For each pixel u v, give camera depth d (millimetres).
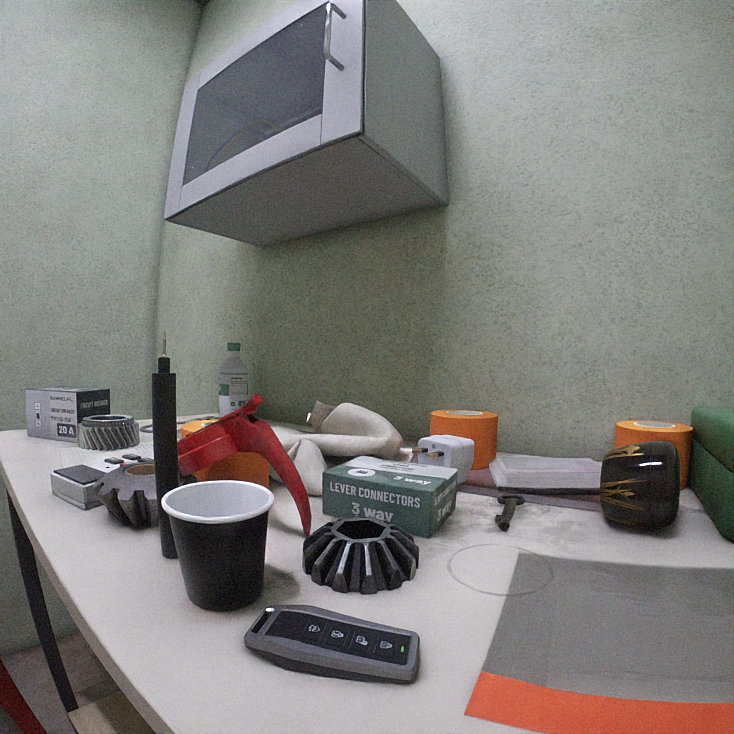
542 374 530
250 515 178
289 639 144
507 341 561
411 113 507
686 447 326
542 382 530
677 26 365
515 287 553
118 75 980
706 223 388
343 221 711
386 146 448
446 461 378
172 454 229
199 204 608
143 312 1161
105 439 488
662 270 429
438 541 273
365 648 144
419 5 632
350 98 413
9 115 731
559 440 513
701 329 400
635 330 453
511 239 555
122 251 1087
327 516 322
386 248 685
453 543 269
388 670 132
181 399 1087
